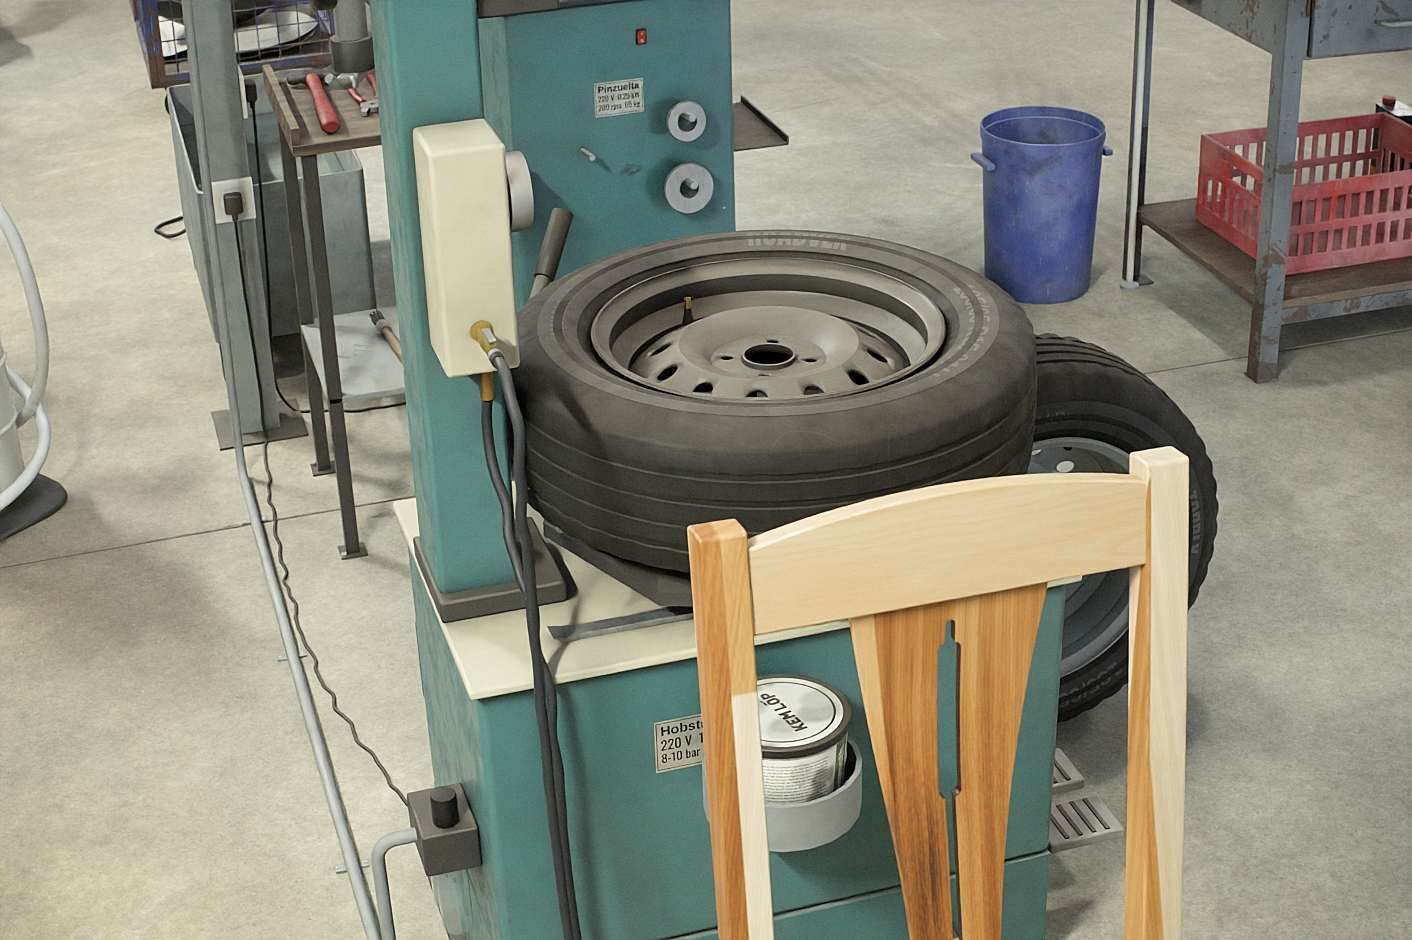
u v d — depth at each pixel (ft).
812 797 7.757
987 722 6.126
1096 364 10.086
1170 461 5.927
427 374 7.718
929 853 6.200
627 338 8.567
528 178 7.218
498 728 7.875
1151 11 15.199
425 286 7.565
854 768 7.994
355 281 14.754
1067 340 10.374
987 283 8.538
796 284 8.873
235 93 13.107
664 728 8.105
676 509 7.571
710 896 8.547
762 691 7.948
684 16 13.807
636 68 13.866
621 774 8.141
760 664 8.113
